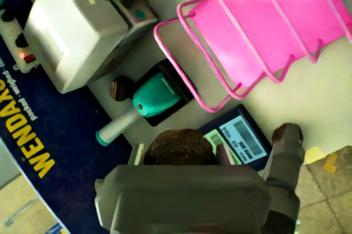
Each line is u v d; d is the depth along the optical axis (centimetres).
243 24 46.2
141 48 62.6
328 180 136.5
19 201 298.3
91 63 53.1
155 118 65.3
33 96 66.5
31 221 296.7
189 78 59.4
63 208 59.5
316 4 37.9
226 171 18.9
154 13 56.7
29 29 55.2
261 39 45.7
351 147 121.9
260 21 44.4
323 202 143.6
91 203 64.5
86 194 64.8
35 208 307.9
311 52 41.9
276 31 43.7
